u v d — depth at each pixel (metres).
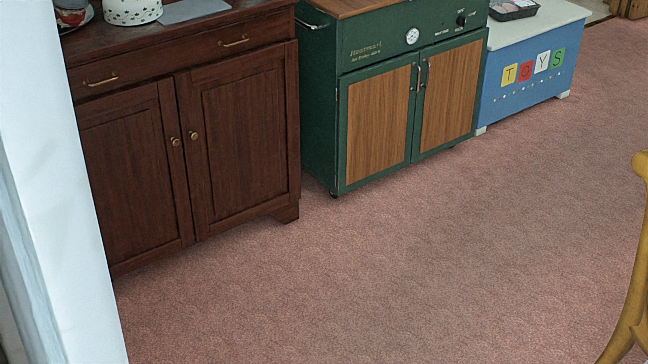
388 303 2.304
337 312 2.272
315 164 2.680
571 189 2.799
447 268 2.436
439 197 2.756
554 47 3.131
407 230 2.597
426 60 2.537
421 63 2.545
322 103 2.486
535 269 2.433
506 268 2.436
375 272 2.420
